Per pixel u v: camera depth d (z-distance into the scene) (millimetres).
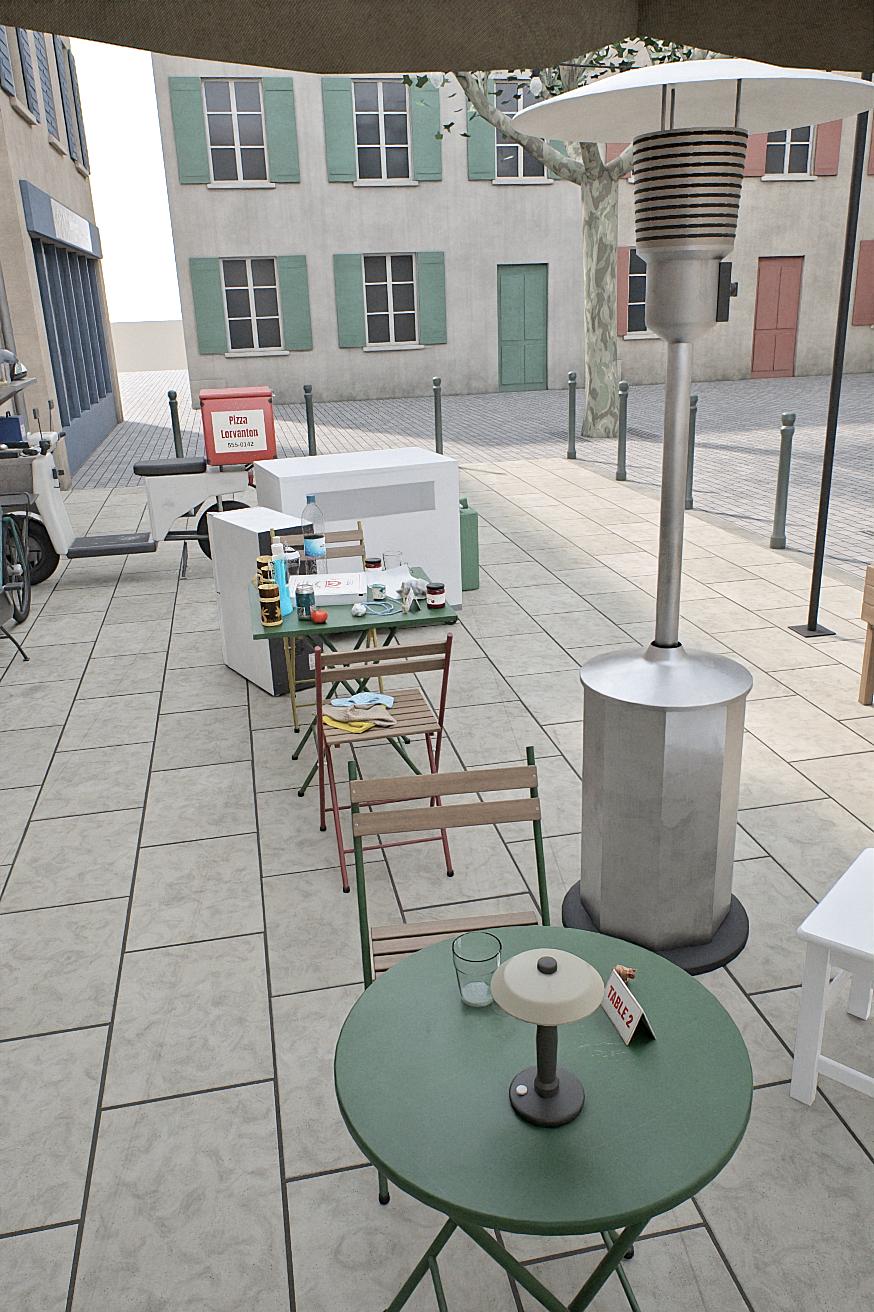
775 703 4428
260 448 6568
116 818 3632
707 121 2470
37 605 6315
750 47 1156
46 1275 1917
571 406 10977
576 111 2335
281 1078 2383
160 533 6695
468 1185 1228
